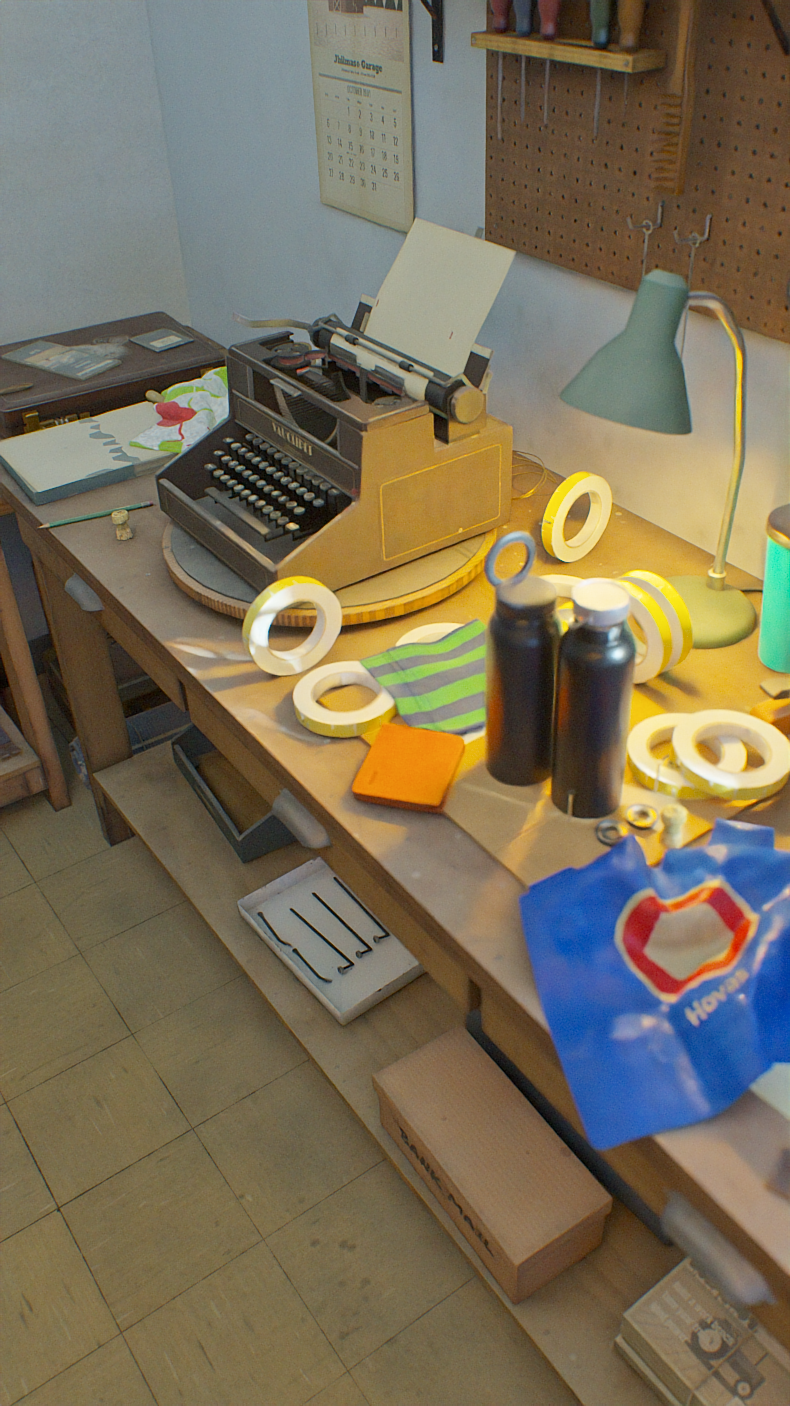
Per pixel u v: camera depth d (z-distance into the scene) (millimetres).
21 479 1806
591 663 1060
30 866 2375
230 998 2089
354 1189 1788
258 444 1570
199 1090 1939
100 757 2285
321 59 1896
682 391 1177
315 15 1866
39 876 2351
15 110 2280
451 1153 1491
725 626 1414
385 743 1256
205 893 2023
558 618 1128
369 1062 1735
